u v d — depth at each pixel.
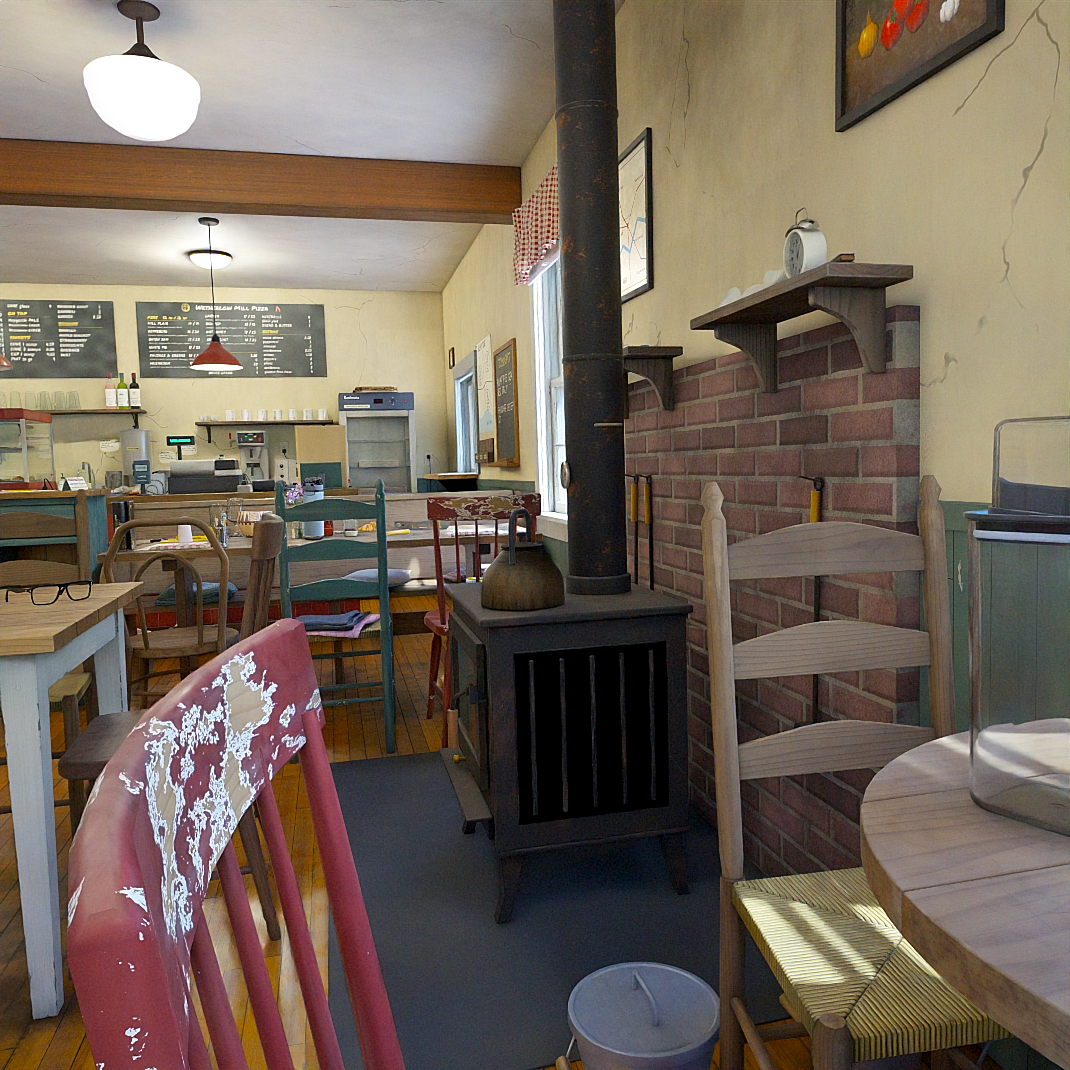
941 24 1.479
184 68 3.367
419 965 1.807
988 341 1.419
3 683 1.609
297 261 6.498
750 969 1.759
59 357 7.046
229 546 3.417
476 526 3.162
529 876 2.185
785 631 1.248
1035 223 1.315
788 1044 1.538
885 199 1.658
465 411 7.148
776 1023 1.596
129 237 5.716
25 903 1.649
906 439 1.587
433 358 7.787
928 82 1.528
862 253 1.736
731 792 1.211
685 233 2.568
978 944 0.500
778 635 1.245
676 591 2.633
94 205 4.224
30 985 1.663
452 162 4.488
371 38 3.175
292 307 7.456
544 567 1.997
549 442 4.400
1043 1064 1.376
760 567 1.245
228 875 0.438
